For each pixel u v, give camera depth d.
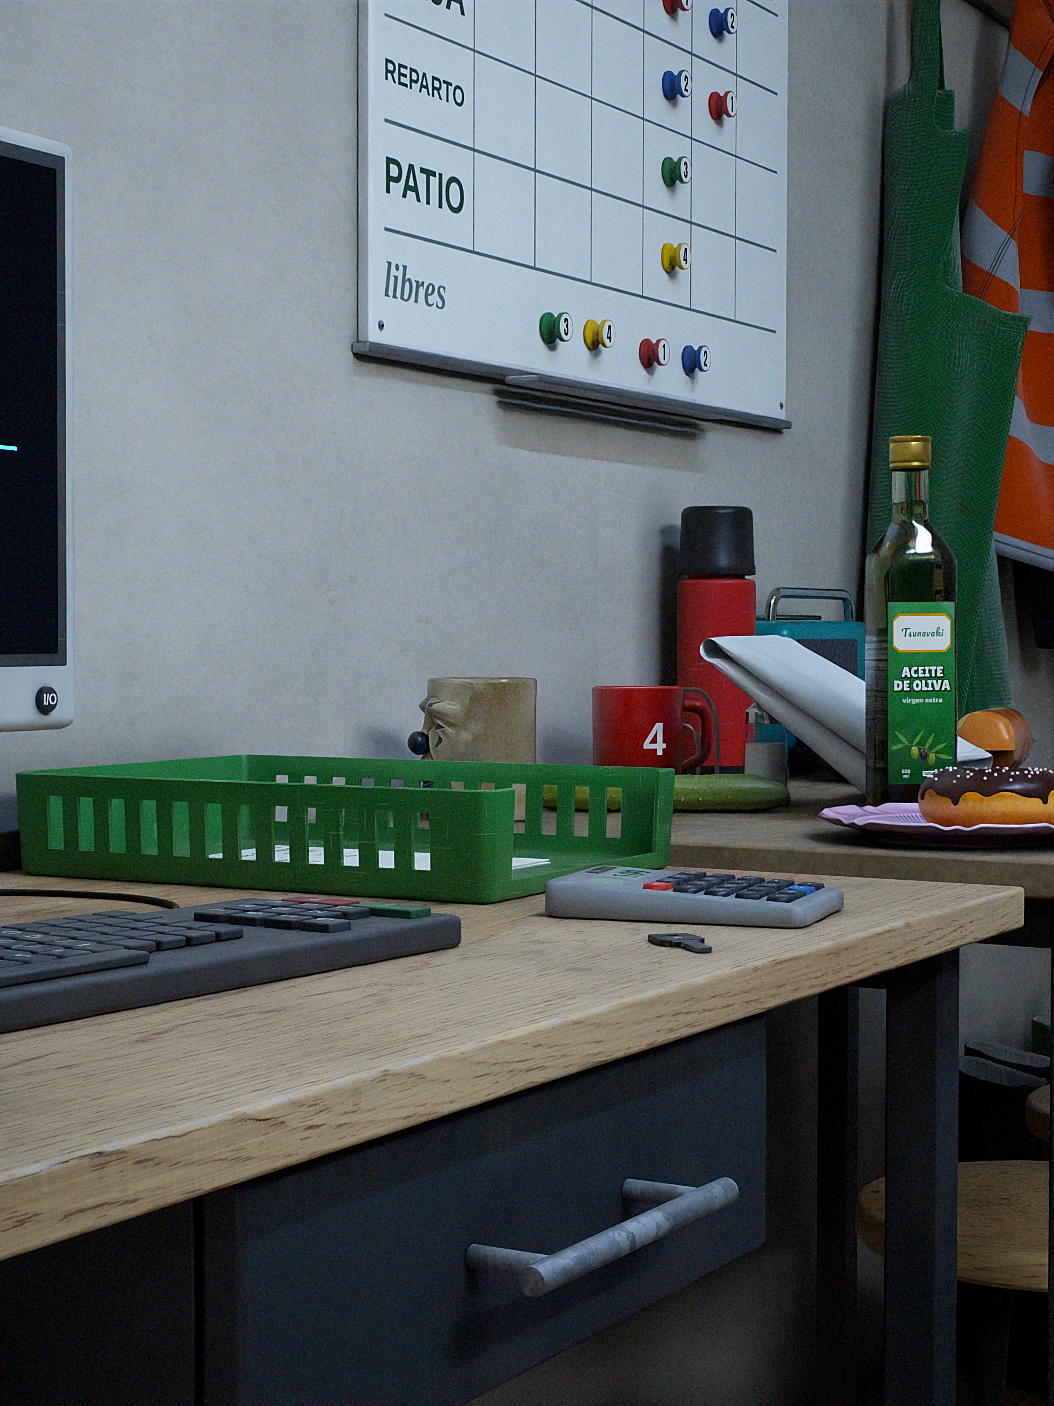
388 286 1.897
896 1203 1.433
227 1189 0.795
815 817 1.860
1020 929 1.555
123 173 1.635
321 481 1.844
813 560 2.668
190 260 1.700
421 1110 0.868
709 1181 1.101
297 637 1.821
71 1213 0.703
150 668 1.670
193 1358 0.804
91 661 1.616
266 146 1.775
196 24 1.701
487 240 2.026
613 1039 0.995
